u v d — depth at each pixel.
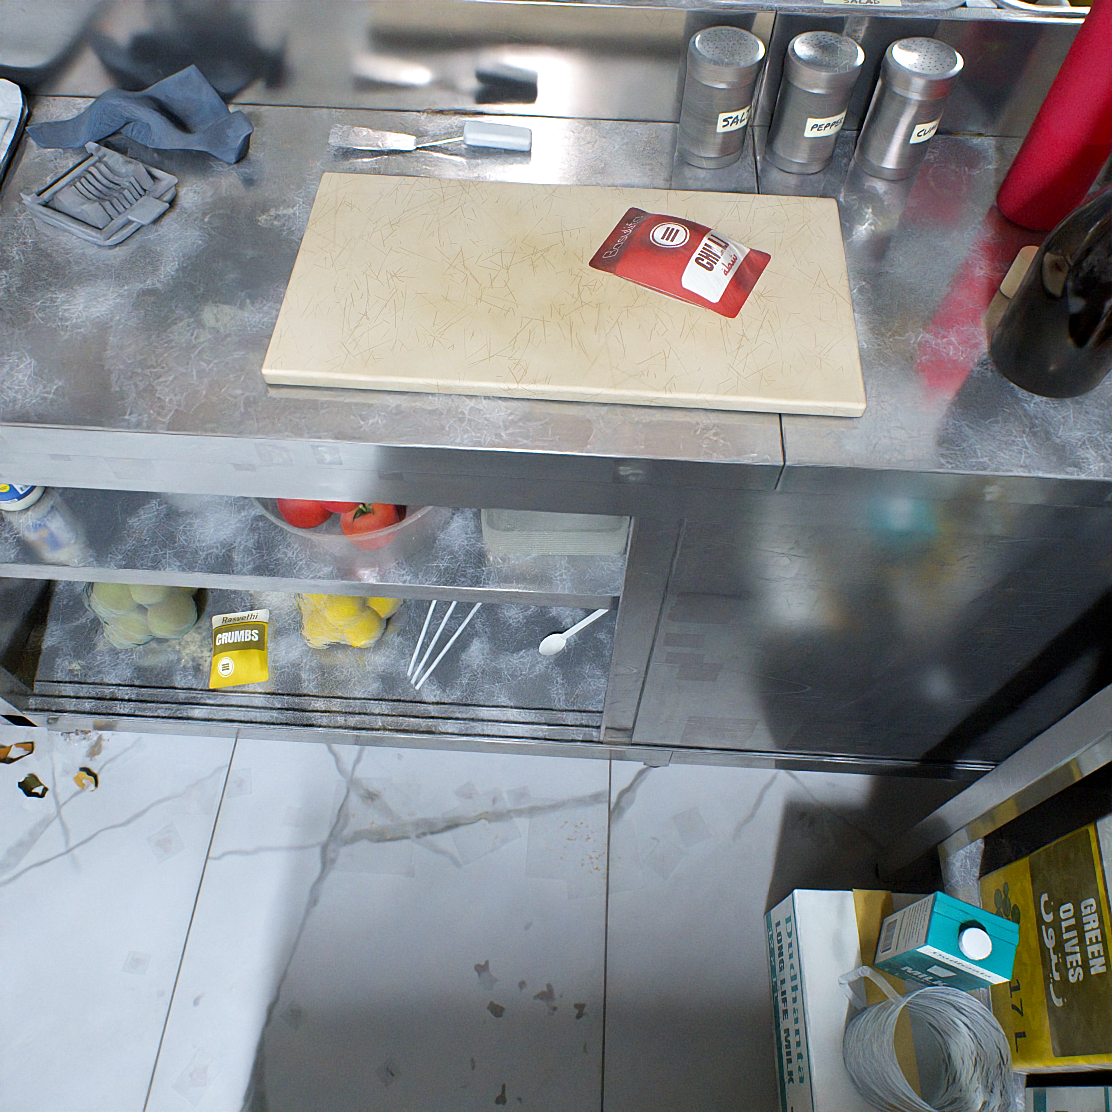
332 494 0.763
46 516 1.066
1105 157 0.759
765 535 0.792
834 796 1.396
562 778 1.407
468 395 0.712
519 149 0.868
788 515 0.752
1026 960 1.037
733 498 0.735
